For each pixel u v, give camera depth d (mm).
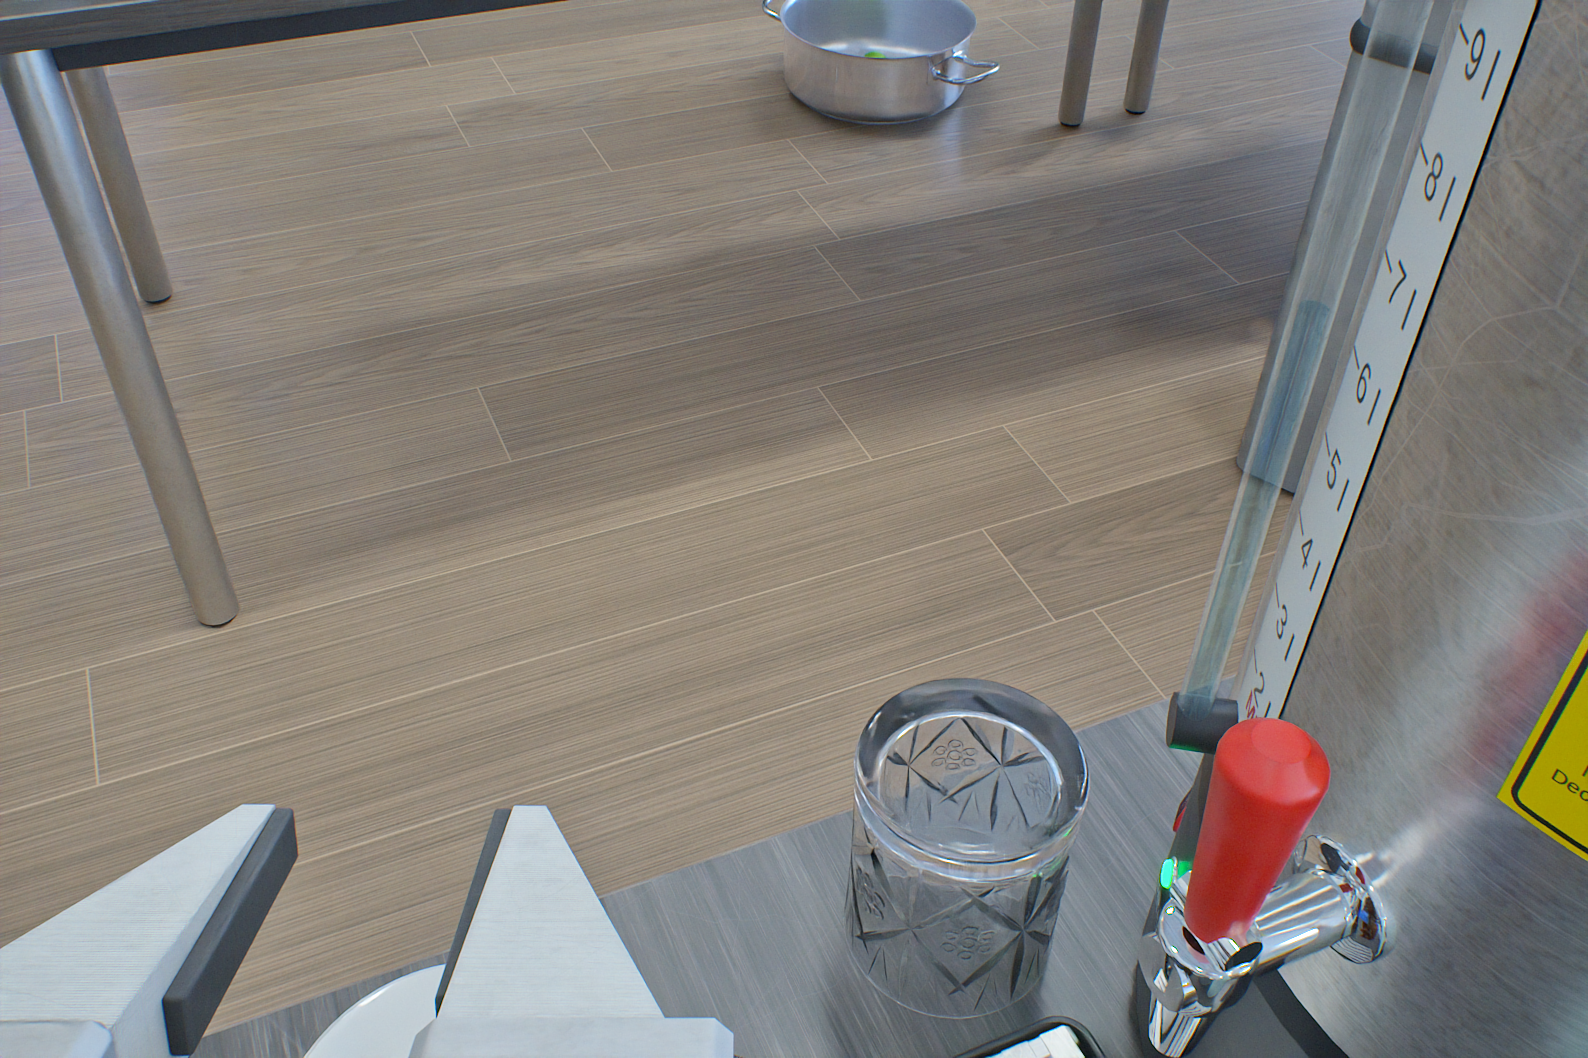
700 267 2342
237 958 133
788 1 2807
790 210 2488
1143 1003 508
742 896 566
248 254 2338
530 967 121
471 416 2029
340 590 1762
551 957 122
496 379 2097
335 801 1523
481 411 2039
